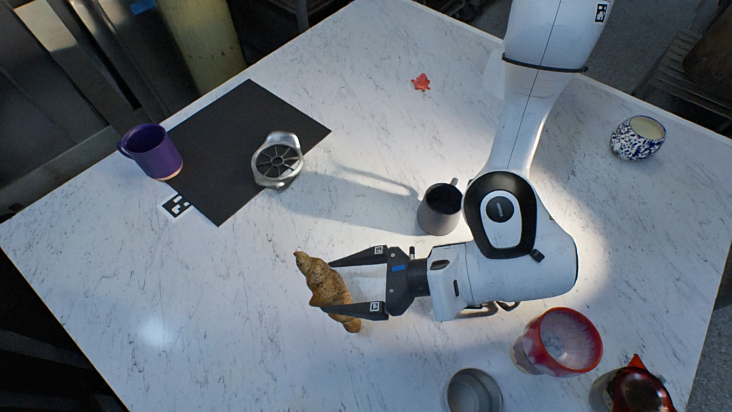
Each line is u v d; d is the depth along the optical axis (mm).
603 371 629
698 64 1534
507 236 429
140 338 639
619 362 637
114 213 775
